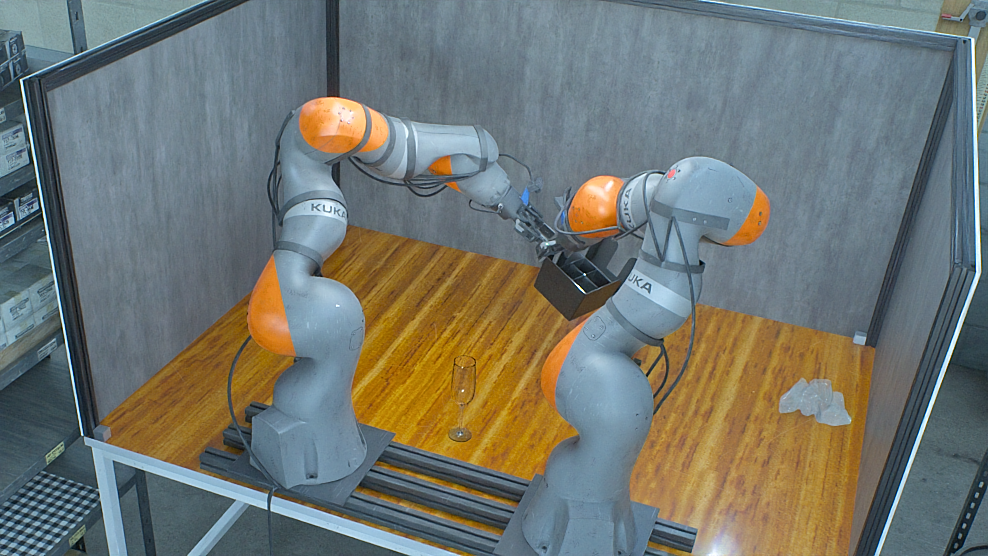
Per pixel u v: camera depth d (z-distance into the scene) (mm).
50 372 2894
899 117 2746
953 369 4605
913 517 3787
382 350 2938
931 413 4325
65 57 3882
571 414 2055
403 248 3443
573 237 2430
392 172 2464
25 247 2359
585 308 2642
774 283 3098
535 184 2588
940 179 2451
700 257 3146
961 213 1746
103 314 2529
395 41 3178
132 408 2672
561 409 2077
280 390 2347
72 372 2472
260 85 2941
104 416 2634
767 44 2782
